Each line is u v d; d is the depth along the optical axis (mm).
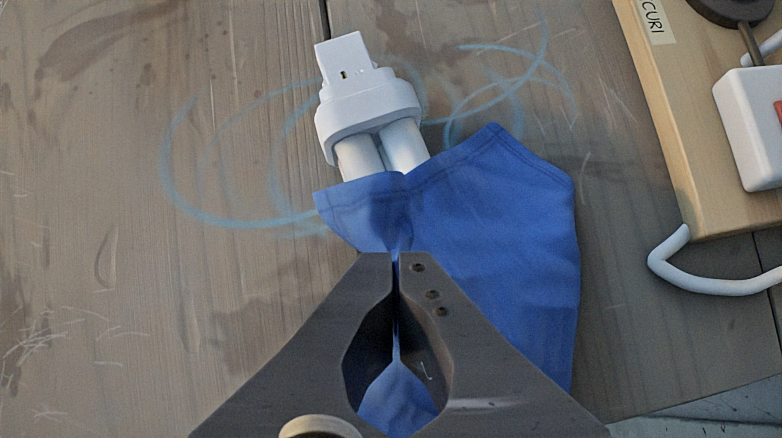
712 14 276
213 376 246
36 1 294
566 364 229
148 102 278
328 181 270
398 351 193
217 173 270
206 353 248
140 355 247
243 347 249
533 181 259
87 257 257
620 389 249
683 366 252
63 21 290
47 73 282
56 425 236
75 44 286
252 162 272
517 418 120
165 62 284
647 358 253
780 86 248
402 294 163
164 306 253
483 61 289
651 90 278
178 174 269
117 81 281
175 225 263
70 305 251
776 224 263
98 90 279
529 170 264
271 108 279
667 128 270
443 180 234
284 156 273
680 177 265
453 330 147
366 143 235
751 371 252
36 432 235
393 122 236
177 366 246
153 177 268
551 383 129
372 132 240
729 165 260
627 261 265
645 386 250
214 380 245
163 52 286
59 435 235
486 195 247
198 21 291
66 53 285
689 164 259
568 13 299
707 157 260
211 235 262
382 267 173
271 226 264
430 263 175
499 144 271
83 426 237
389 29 292
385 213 187
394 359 196
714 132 264
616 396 248
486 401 125
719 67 274
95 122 275
